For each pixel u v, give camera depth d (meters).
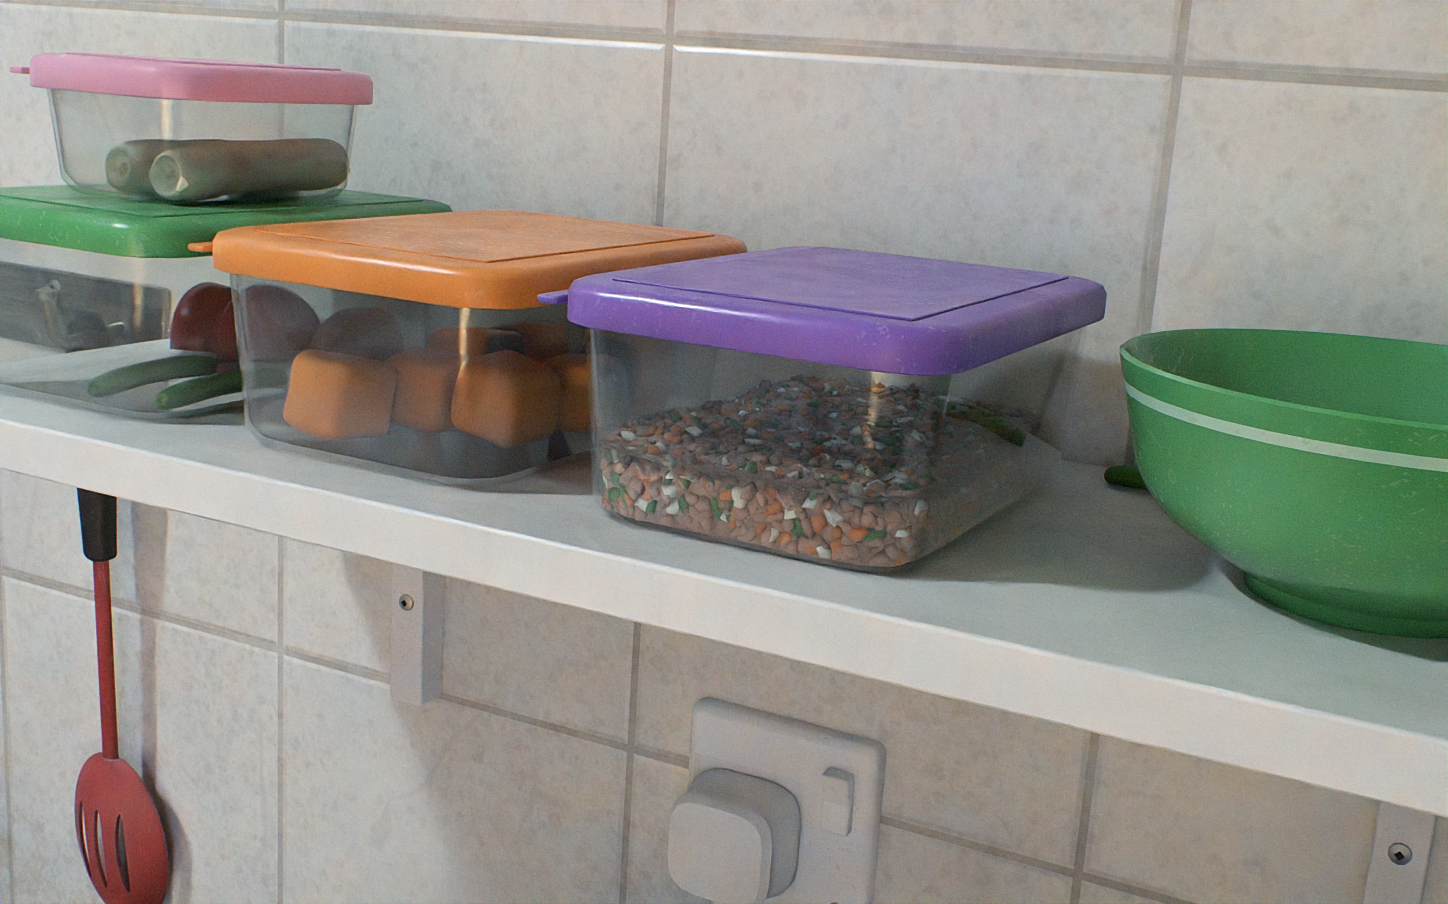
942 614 0.412
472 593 0.737
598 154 0.666
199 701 0.831
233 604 0.807
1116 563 0.468
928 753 0.645
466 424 0.547
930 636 0.404
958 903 0.651
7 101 0.818
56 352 0.834
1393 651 0.408
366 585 0.765
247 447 0.532
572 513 0.481
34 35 0.801
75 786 0.887
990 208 0.594
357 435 0.534
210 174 0.577
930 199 0.604
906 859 0.658
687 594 0.434
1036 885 0.634
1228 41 0.547
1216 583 0.455
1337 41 0.531
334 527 0.488
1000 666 0.397
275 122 0.741
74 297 0.815
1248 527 0.404
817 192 0.625
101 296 0.806
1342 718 0.362
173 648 0.833
